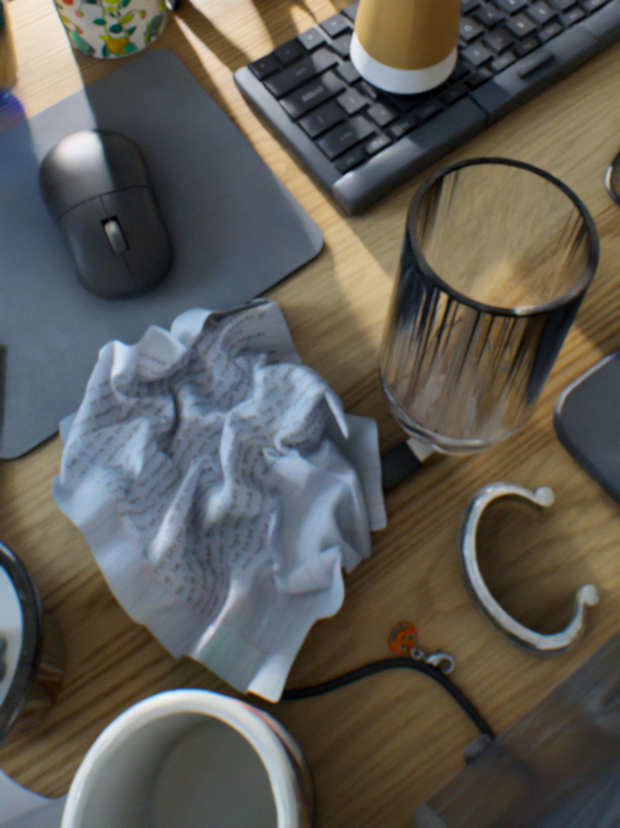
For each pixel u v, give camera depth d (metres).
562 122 0.563
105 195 0.500
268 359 0.483
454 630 0.410
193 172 0.549
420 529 0.434
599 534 0.430
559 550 0.427
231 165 0.551
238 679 0.398
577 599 0.402
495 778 0.224
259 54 0.604
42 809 0.374
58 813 0.377
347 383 0.476
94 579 0.428
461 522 0.422
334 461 0.423
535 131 0.560
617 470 0.432
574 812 0.133
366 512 0.422
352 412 0.467
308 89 0.566
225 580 0.421
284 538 0.425
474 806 0.209
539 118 0.565
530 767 0.199
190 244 0.521
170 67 0.596
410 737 0.388
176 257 0.517
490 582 0.420
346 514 0.427
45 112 0.579
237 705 0.291
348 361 0.483
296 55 0.582
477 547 0.429
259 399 0.431
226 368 0.462
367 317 0.496
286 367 0.438
